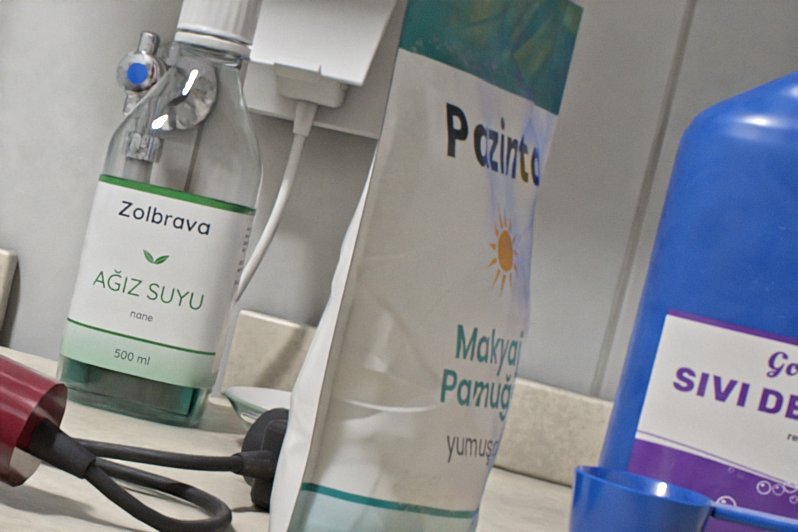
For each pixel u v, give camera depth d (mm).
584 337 972
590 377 972
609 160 966
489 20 522
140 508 601
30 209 1079
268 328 1013
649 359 807
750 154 782
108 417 846
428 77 490
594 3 967
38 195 1077
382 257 496
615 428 822
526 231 540
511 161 534
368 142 1010
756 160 780
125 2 1057
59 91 1071
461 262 504
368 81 964
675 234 804
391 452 506
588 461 955
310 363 517
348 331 502
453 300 505
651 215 959
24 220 1080
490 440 527
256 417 739
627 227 964
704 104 949
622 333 966
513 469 969
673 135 955
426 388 505
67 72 1069
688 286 796
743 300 782
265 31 945
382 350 500
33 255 1079
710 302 789
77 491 652
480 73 516
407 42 484
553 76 568
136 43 1055
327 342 509
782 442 777
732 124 790
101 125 1063
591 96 969
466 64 509
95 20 1063
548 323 979
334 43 933
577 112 972
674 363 797
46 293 1076
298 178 1024
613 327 967
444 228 499
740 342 782
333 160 1017
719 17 946
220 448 828
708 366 788
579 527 699
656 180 958
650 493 727
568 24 569
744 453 782
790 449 777
